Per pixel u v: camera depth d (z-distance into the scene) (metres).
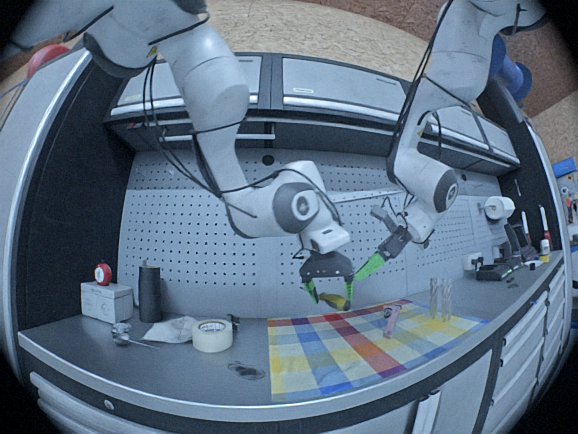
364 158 0.839
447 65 0.192
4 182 0.191
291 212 0.273
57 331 0.205
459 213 0.850
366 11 1.423
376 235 0.746
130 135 0.579
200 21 0.171
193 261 0.630
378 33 1.368
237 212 0.336
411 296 0.672
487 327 0.262
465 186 0.914
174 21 0.152
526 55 1.041
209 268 0.632
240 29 1.090
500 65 1.013
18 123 0.239
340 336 0.434
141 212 0.645
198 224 0.696
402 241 0.368
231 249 0.661
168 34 0.162
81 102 0.354
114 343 0.273
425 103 0.273
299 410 0.195
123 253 0.590
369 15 1.466
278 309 0.624
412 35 1.563
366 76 0.669
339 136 0.701
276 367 0.306
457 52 0.167
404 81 0.711
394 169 0.386
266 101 0.555
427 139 0.667
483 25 0.117
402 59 1.271
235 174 0.348
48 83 0.293
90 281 0.412
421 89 0.267
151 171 0.723
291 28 1.159
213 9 1.180
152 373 0.222
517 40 0.943
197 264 0.629
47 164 0.267
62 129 0.302
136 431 0.129
